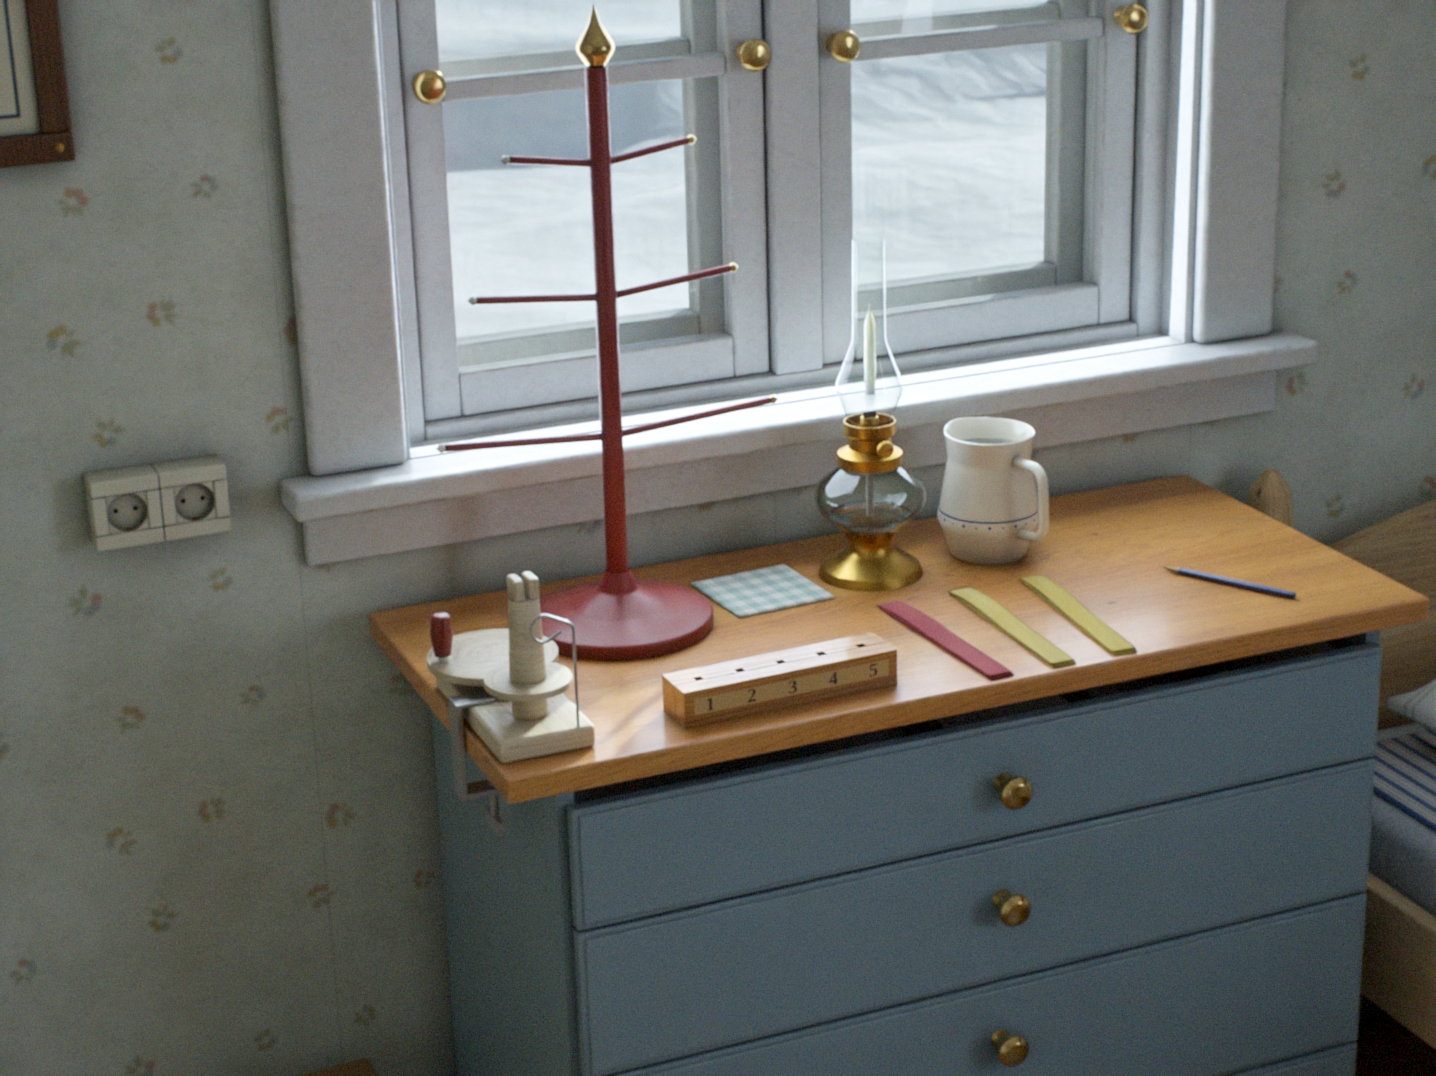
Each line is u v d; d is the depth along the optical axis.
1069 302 2.985
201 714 2.658
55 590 2.559
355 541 2.649
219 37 2.458
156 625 2.610
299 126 2.492
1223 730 2.609
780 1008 2.501
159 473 2.524
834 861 2.473
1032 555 2.772
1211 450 3.049
